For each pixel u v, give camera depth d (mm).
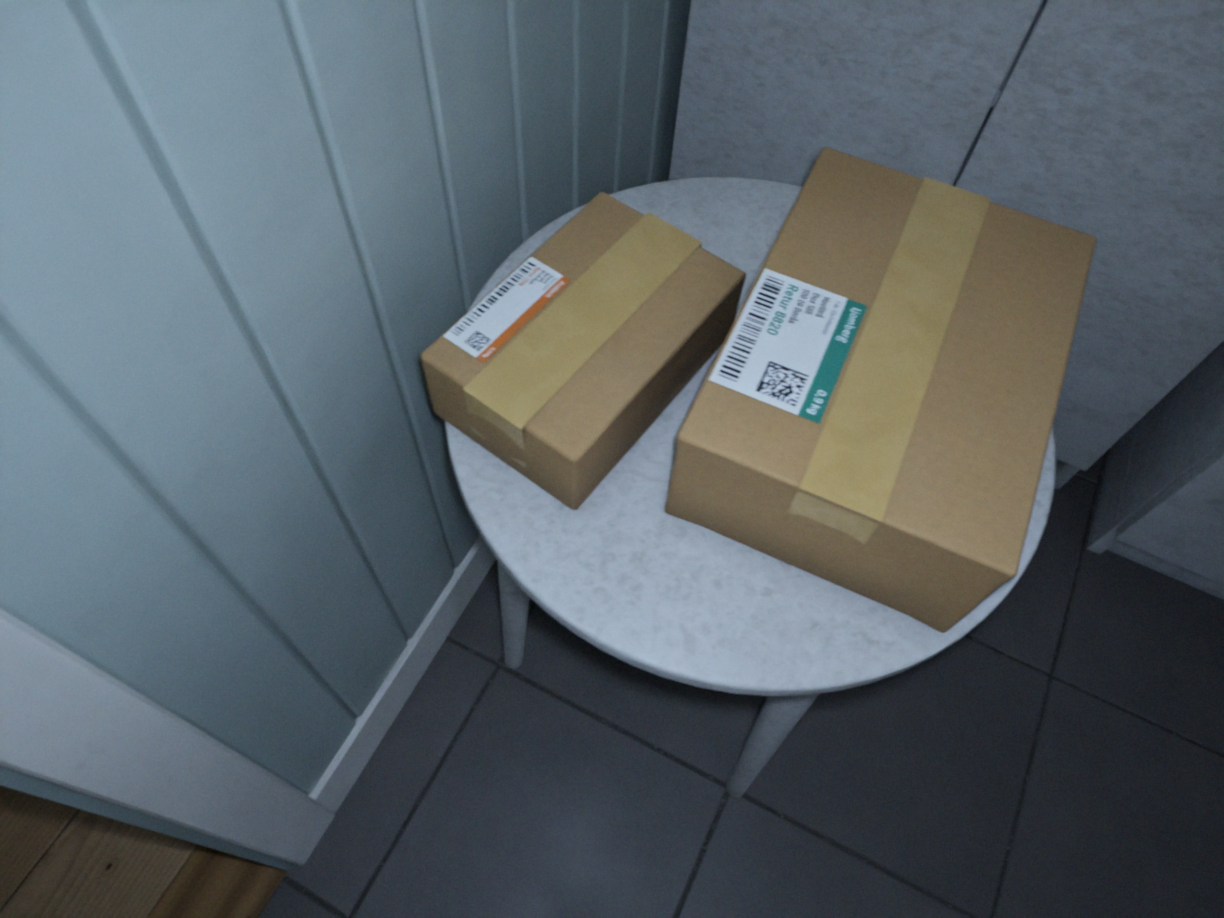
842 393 514
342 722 857
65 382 376
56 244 342
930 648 541
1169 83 710
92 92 329
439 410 601
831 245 576
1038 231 590
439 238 624
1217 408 945
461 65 554
